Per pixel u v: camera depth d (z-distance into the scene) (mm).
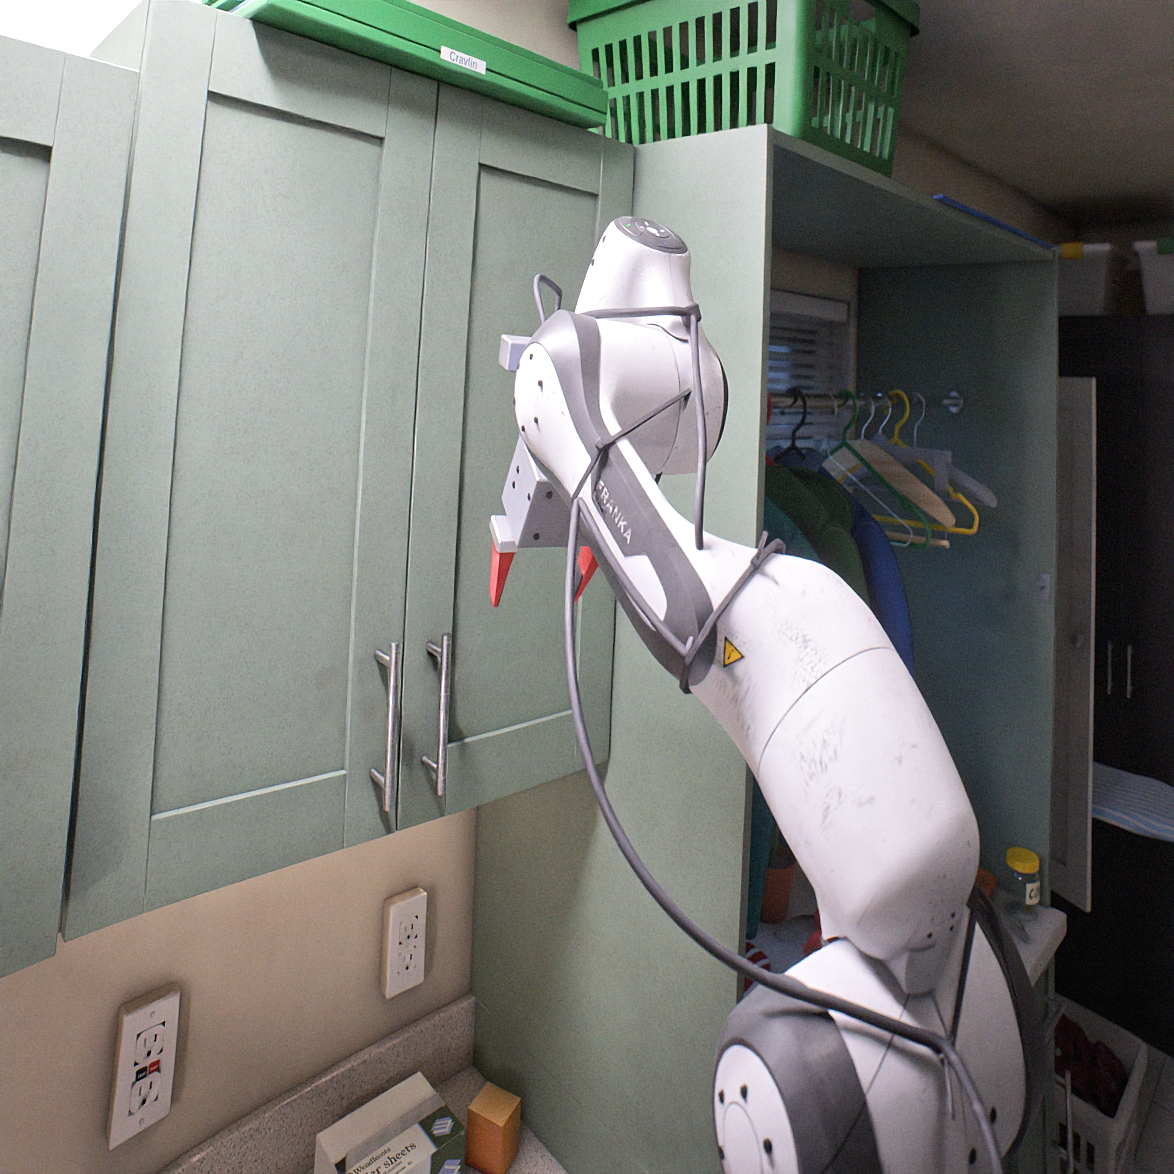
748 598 522
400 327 1026
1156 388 3086
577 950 1208
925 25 1943
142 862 757
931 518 2203
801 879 1960
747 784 1055
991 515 2091
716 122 2033
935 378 2254
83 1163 953
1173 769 2845
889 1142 379
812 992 408
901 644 1405
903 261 2276
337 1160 1063
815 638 501
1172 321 3071
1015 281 2134
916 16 1527
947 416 2214
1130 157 2868
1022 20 1860
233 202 894
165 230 831
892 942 422
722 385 704
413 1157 1078
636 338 682
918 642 2174
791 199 1562
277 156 935
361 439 981
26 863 650
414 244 1049
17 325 688
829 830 445
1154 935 2806
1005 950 458
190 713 811
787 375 2306
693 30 1441
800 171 1341
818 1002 406
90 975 971
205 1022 1061
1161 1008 2754
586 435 609
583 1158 1143
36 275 698
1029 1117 433
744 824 1045
